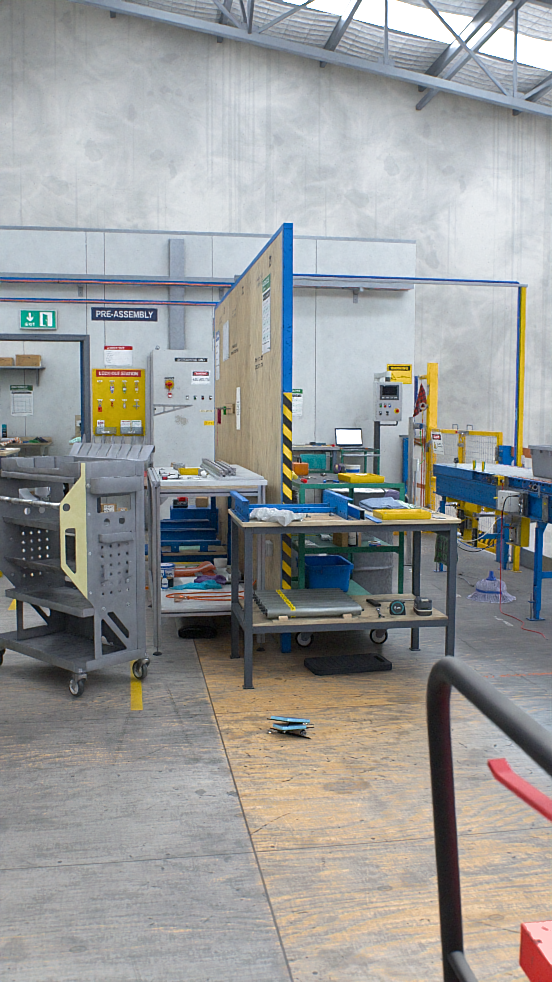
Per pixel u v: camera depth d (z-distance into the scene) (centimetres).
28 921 215.1
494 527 755.0
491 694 79.6
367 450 945.4
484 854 250.1
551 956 99.3
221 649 470.6
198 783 298.8
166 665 439.9
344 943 207.2
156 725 354.7
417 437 933.7
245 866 243.4
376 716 366.6
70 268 936.7
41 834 260.9
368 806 281.6
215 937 209.5
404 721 360.5
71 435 1215.3
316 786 296.9
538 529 538.1
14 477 414.7
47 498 1101.2
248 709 374.8
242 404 613.2
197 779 302.1
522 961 105.5
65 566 378.6
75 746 331.3
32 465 425.6
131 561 401.7
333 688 404.2
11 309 930.4
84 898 226.1
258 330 534.3
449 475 682.2
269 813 276.4
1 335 930.8
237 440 643.7
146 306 953.4
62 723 356.0
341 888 232.0
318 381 992.0
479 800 285.8
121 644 426.4
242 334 609.3
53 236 930.8
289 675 424.1
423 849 253.2
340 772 308.7
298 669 434.2
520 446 696.8
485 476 620.3
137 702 382.8
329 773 307.8
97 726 353.0
